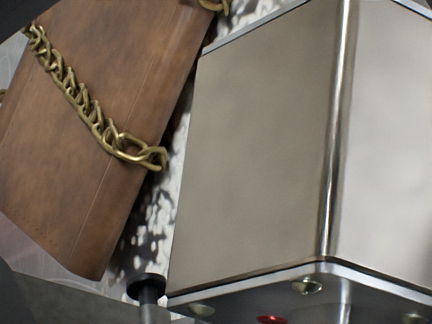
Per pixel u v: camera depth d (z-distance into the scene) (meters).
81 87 0.303
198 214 0.210
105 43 0.305
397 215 0.187
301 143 0.190
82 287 0.303
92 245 0.280
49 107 0.321
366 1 0.194
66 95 0.307
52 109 0.319
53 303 0.239
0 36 0.091
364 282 0.181
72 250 0.282
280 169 0.193
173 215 0.276
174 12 0.280
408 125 0.193
